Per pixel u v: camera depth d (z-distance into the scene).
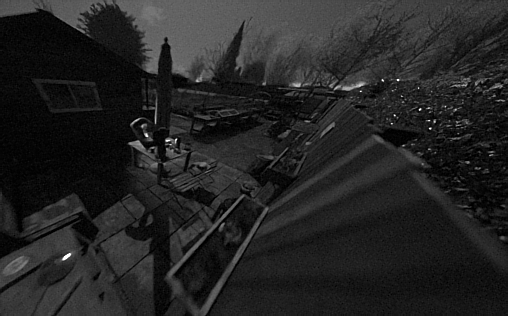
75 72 2.069
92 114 2.589
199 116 4.419
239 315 0.308
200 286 0.464
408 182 0.222
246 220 0.752
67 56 1.912
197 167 2.186
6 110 1.851
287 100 7.646
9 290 0.639
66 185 1.634
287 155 1.180
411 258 0.150
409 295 0.131
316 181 0.556
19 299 0.617
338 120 1.323
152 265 1.306
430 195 0.182
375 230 0.206
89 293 0.652
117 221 1.673
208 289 0.487
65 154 2.721
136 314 1.029
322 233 0.296
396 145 0.557
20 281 0.669
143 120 1.715
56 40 1.760
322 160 0.718
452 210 0.155
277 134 5.189
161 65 1.419
